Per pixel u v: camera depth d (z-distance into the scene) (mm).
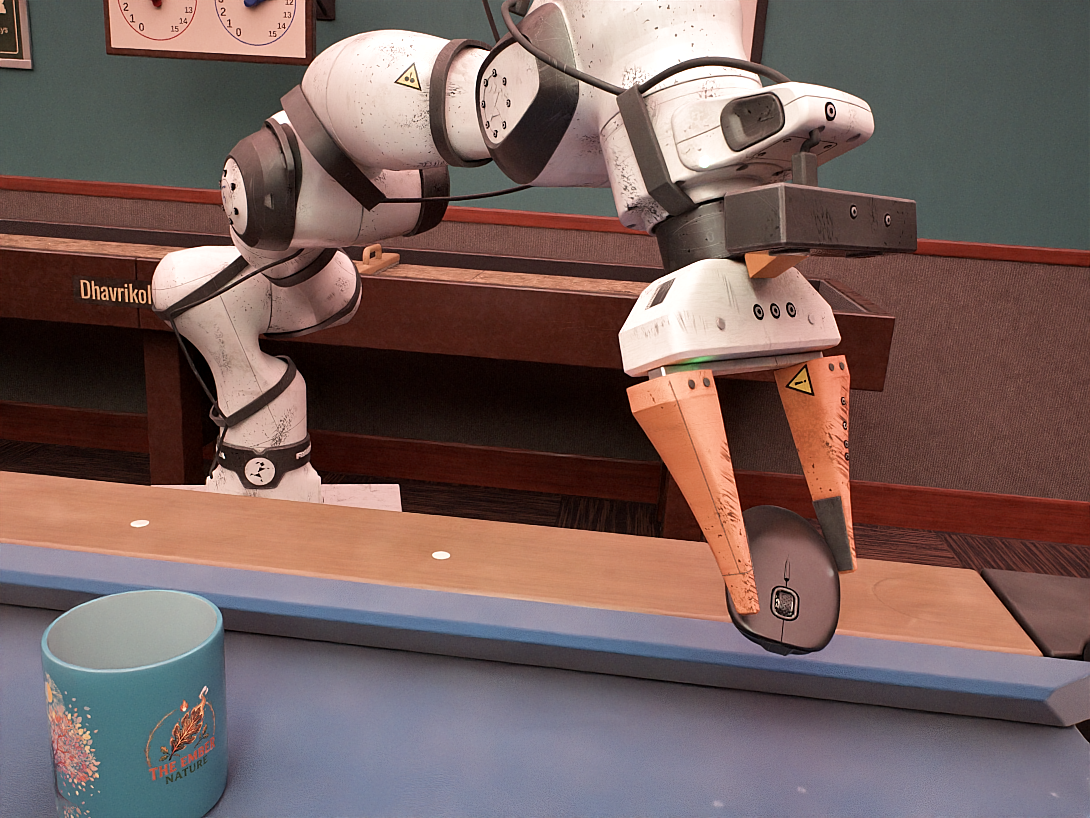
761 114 419
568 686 635
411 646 649
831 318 507
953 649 632
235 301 1113
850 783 553
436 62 691
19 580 653
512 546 749
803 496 3054
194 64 2915
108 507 775
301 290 1101
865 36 2674
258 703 594
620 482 3114
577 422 3082
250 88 2914
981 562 2803
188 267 1095
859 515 3049
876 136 2742
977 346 2869
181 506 787
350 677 629
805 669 602
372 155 737
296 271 1062
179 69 2924
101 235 2967
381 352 3096
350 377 3132
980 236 2783
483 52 711
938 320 2862
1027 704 593
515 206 2917
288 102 795
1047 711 598
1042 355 2854
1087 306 2800
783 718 614
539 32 498
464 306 2225
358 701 603
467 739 571
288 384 1177
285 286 1082
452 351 2259
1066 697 601
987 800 545
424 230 933
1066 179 2713
